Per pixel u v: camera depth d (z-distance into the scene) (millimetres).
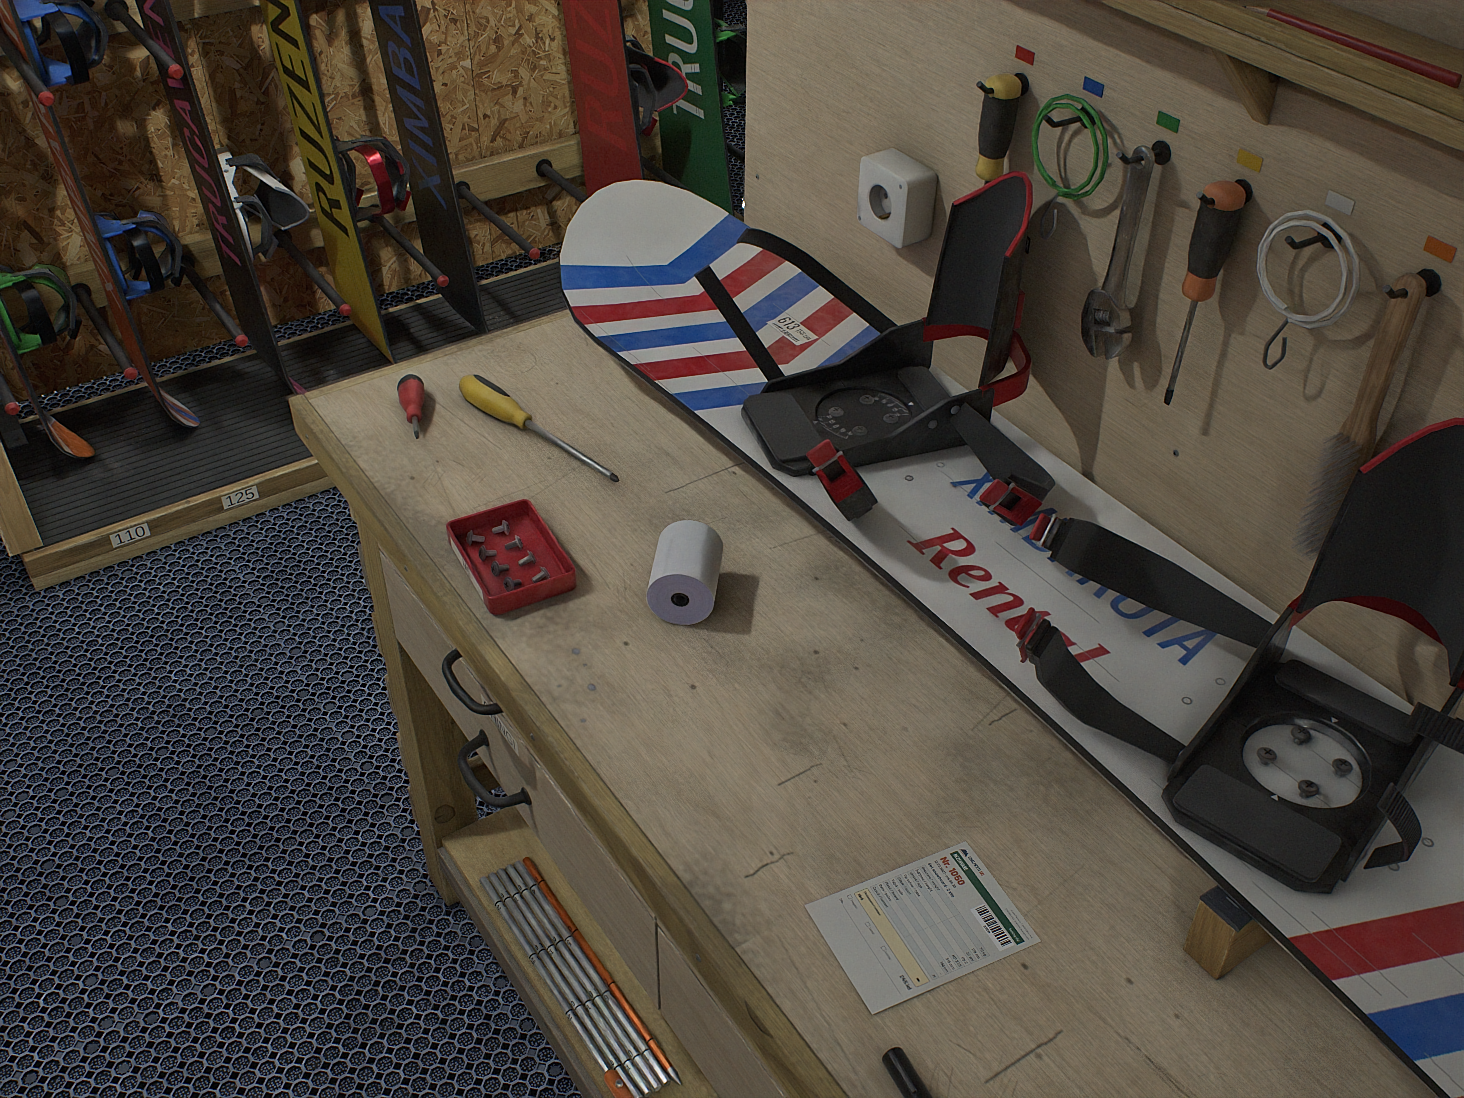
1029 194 1347
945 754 1239
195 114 2649
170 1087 1943
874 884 1133
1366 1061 1020
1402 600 1164
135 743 2416
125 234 2707
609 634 1351
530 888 1994
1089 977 1071
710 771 1223
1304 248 1170
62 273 2831
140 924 2148
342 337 3333
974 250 1448
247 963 2091
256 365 3242
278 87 3004
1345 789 1111
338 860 2240
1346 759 1135
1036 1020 1043
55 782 2358
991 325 1380
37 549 2746
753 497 1513
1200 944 1068
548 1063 1973
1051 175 1384
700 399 1516
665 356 1581
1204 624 1212
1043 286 1449
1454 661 1111
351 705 2492
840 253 1730
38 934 2135
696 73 3209
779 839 1168
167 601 2700
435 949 2118
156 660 2576
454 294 3201
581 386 1672
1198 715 1170
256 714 2474
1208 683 1198
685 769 1224
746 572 1421
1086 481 1410
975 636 1240
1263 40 1006
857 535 1344
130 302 3076
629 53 3249
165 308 3127
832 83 1624
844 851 1159
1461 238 1053
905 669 1318
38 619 2659
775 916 1110
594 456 1567
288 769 2378
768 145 1779
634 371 1568
